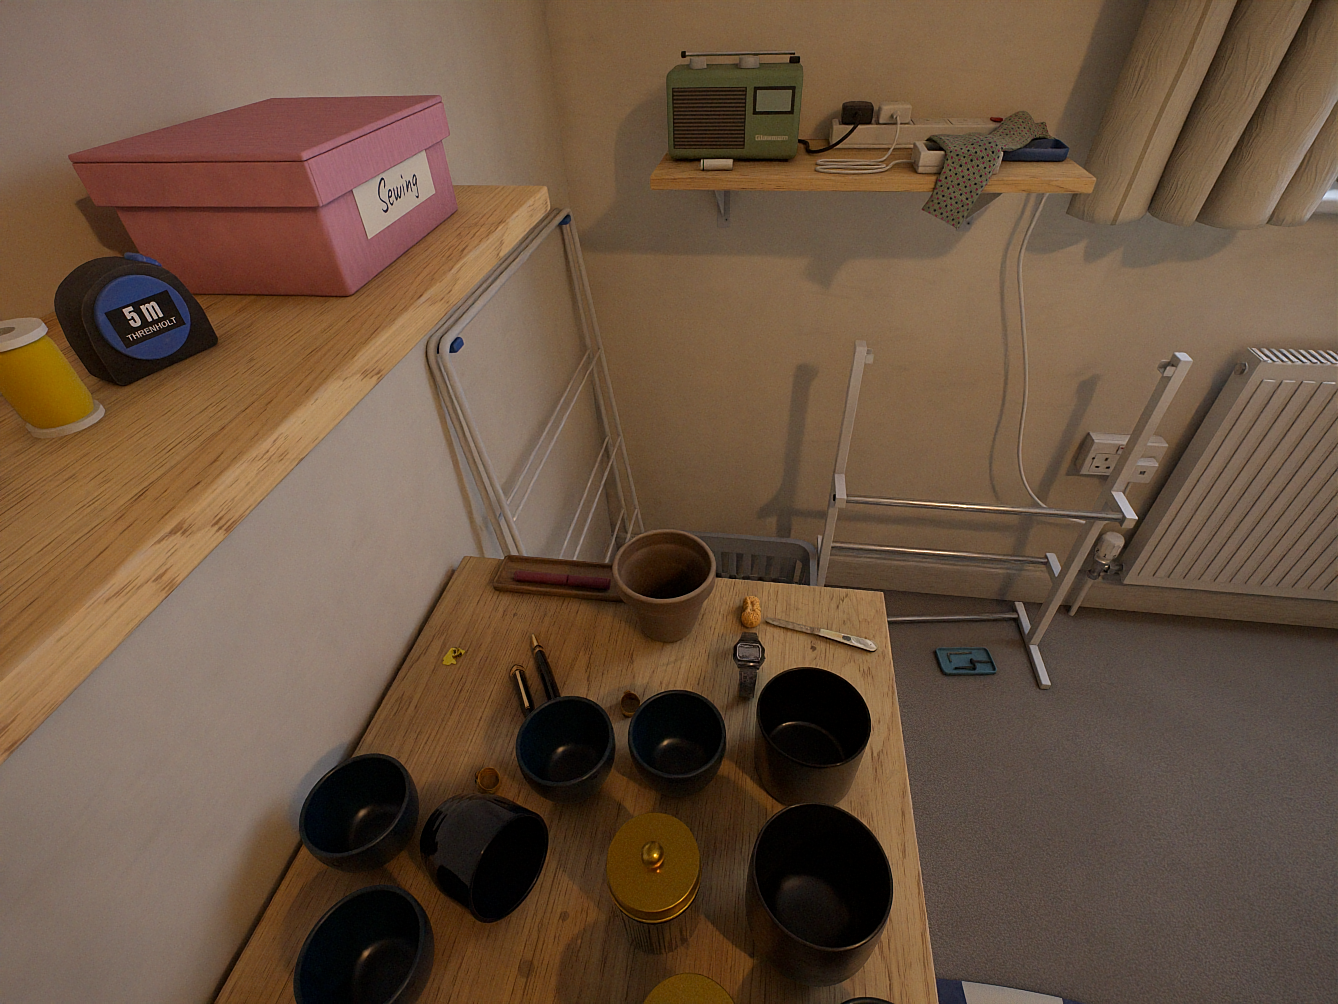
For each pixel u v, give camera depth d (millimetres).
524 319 1058
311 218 336
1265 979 1083
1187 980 1085
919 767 1383
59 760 385
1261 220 955
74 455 249
